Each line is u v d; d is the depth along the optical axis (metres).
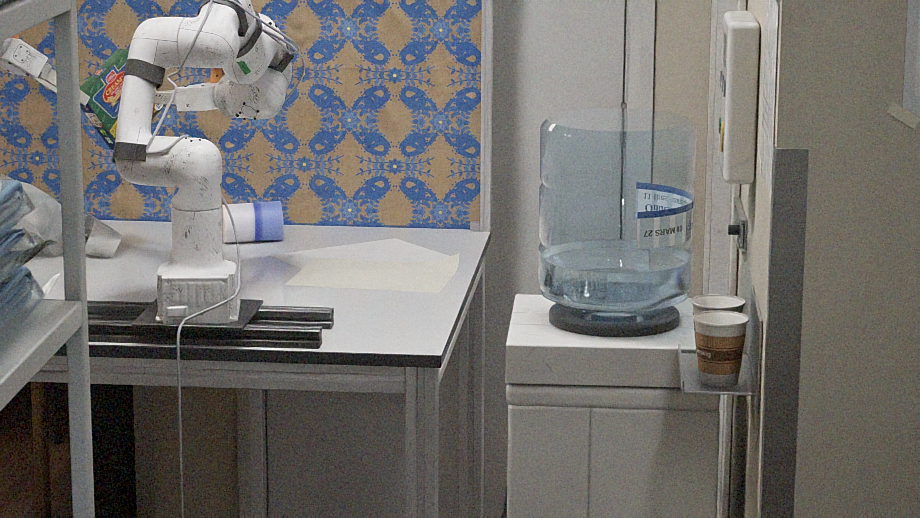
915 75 2.639
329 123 4.240
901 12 2.625
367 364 3.375
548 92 4.346
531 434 3.121
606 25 4.307
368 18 4.185
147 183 3.423
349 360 3.377
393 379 3.398
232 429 4.554
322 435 4.547
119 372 3.440
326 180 4.266
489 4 4.135
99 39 4.249
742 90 3.006
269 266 3.943
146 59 3.445
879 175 2.672
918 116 2.650
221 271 3.423
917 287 2.700
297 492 4.580
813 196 2.684
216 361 3.410
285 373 3.414
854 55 2.641
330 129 4.242
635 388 3.100
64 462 5.543
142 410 4.558
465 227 4.259
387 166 4.247
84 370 2.336
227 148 4.272
